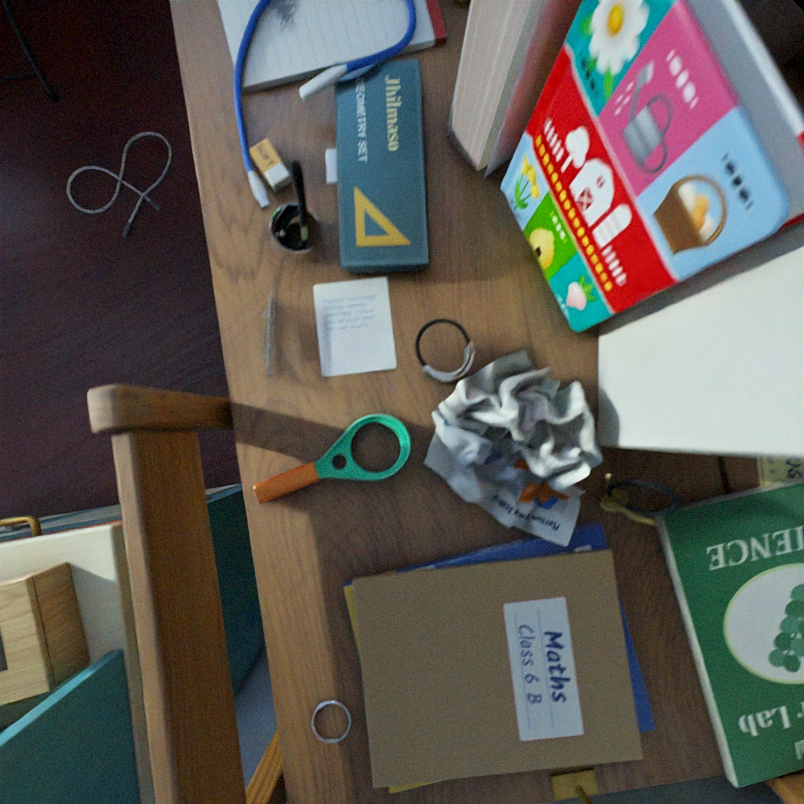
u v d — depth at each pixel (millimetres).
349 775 354
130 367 1119
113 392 251
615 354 342
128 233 1132
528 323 373
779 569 349
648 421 294
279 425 369
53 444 1110
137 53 1163
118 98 1156
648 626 359
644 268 253
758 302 209
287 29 380
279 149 382
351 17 380
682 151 197
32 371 1120
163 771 244
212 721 291
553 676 339
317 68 378
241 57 372
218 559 675
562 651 340
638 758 336
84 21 1168
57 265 1134
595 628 341
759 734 343
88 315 1127
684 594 348
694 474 365
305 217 325
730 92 171
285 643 360
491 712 338
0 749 303
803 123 171
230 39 380
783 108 174
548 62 285
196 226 1138
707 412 240
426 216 357
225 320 374
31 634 390
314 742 356
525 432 343
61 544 444
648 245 242
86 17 1168
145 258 1134
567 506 350
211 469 1105
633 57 200
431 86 384
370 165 358
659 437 281
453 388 370
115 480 1104
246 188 380
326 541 364
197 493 321
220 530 699
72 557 443
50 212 1141
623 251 263
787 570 349
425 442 368
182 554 286
